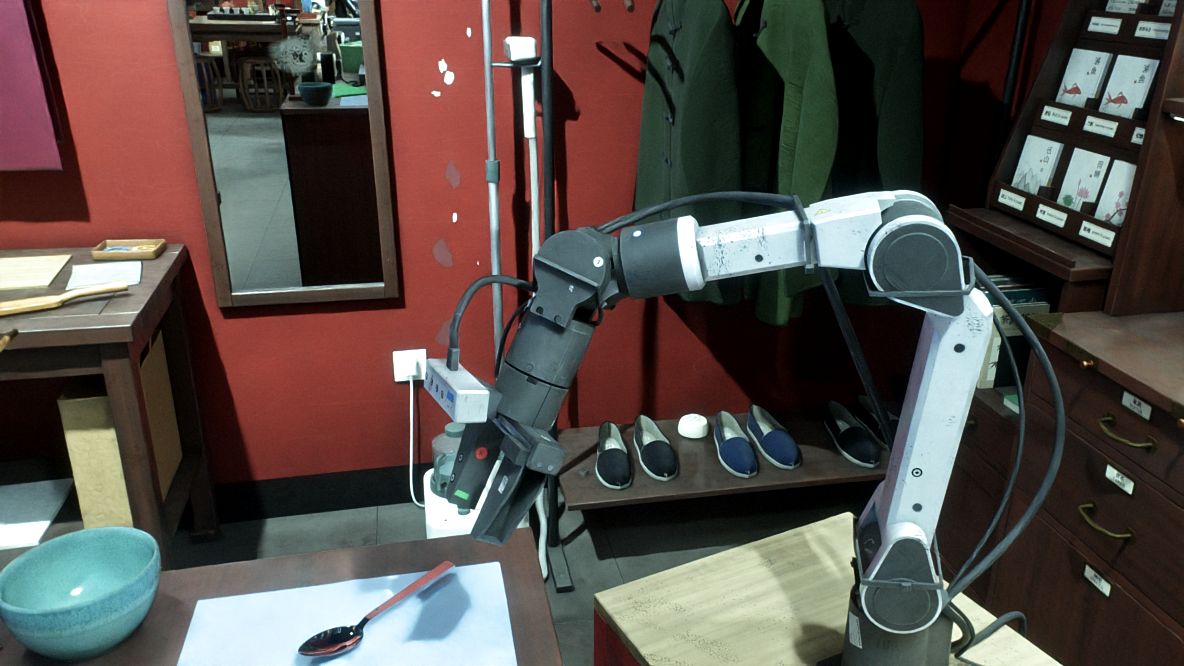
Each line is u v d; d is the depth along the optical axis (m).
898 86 1.979
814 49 1.947
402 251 2.475
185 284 2.393
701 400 2.826
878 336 2.874
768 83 2.099
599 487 2.409
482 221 2.490
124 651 0.909
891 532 0.787
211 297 2.417
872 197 0.731
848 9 2.140
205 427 2.537
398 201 2.426
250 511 2.650
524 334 0.764
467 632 0.928
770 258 0.730
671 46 2.139
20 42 2.051
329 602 0.969
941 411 0.751
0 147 2.109
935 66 2.601
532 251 2.548
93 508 2.069
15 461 2.432
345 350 2.539
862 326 2.850
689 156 1.940
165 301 2.221
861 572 0.802
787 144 2.044
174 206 2.322
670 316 2.705
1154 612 1.522
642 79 2.445
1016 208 2.059
